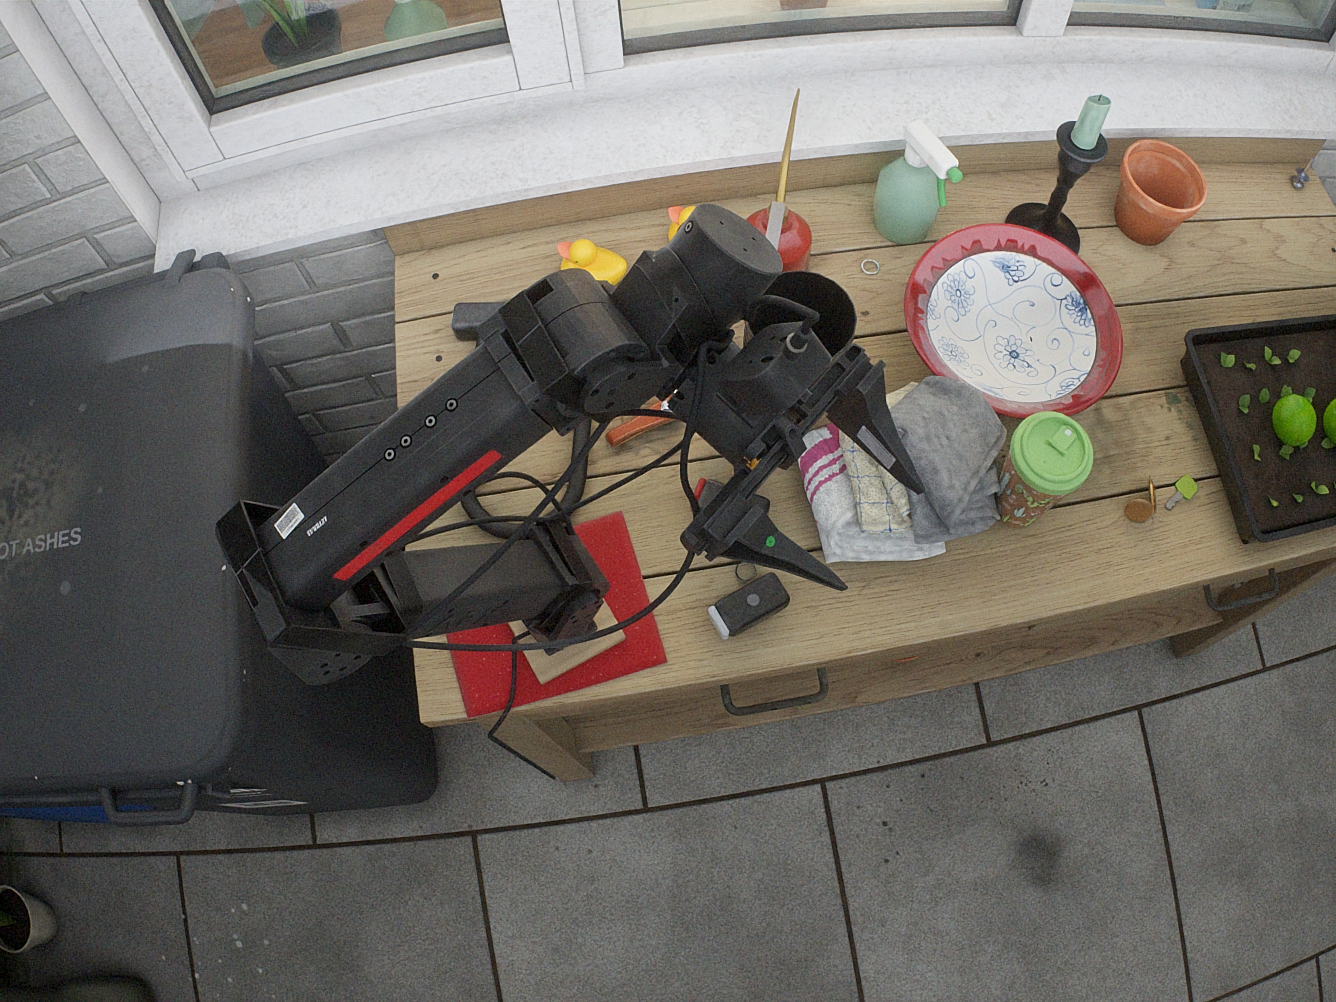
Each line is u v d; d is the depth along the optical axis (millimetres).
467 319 1047
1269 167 1162
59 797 779
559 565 811
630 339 541
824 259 1103
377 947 1591
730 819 1670
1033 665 1530
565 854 1653
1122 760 1677
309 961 1578
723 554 625
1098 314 1010
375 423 1546
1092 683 1733
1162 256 1103
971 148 1099
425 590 687
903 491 930
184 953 1574
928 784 1680
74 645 783
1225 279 1091
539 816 1678
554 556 815
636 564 978
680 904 1618
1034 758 1688
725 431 600
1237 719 1691
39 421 870
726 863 1643
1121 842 1622
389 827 1672
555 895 1627
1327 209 1137
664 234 1121
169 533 826
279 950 1584
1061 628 1550
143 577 809
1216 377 993
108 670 776
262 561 545
